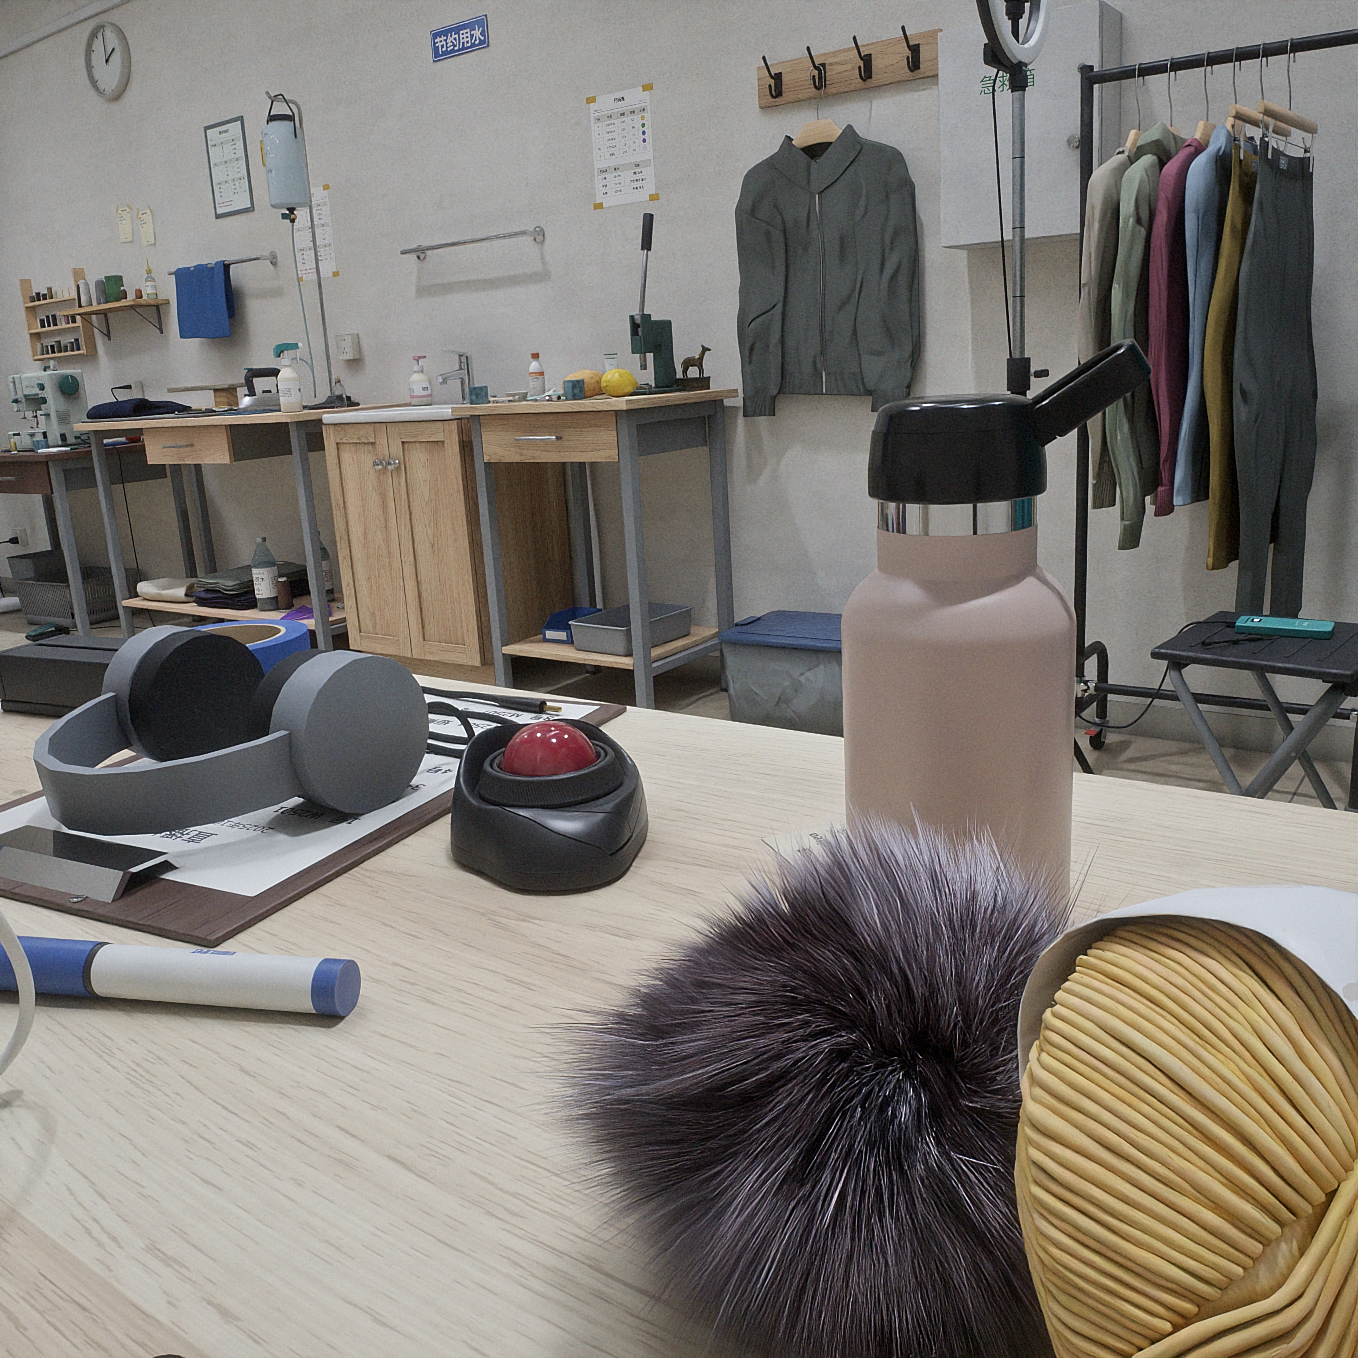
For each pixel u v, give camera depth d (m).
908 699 0.345
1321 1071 0.158
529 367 3.744
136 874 0.479
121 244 4.863
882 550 0.359
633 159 3.345
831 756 0.581
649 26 3.217
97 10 4.574
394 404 3.994
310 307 4.274
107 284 4.796
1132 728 2.893
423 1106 0.322
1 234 5.398
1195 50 2.477
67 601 5.007
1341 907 0.182
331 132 4.011
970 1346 0.210
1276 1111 0.156
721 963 0.245
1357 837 0.451
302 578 4.406
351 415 3.591
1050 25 2.492
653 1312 0.246
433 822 0.527
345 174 4.018
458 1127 0.312
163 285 4.757
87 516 5.506
